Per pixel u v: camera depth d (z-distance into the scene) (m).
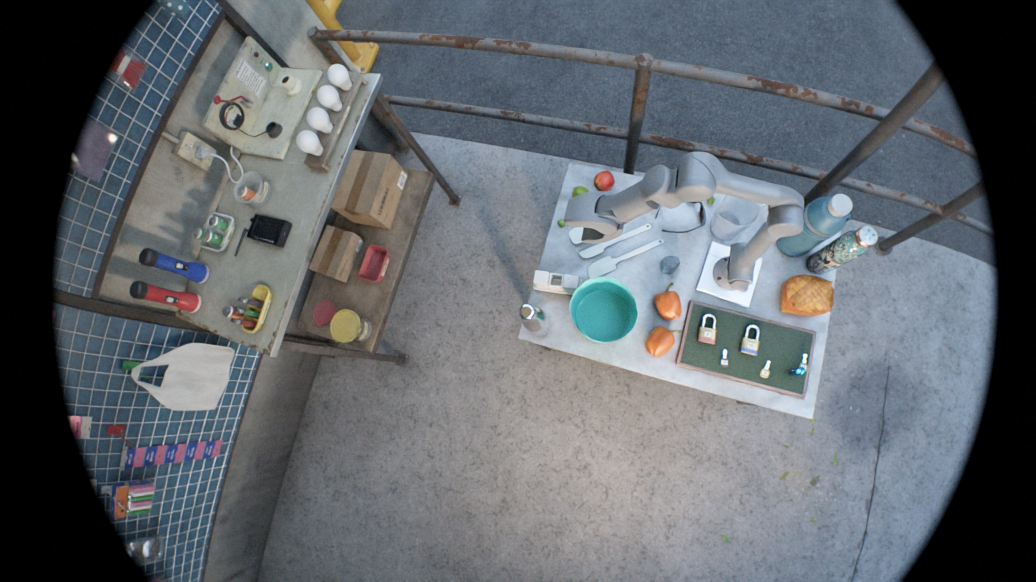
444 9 2.352
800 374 1.056
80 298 0.866
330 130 1.143
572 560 1.626
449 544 1.719
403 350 1.938
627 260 1.284
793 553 1.486
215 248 1.166
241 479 1.627
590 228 0.961
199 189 1.191
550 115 2.072
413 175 1.760
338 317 1.554
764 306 1.186
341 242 1.652
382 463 1.841
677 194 0.728
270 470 1.798
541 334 1.236
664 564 1.565
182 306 1.092
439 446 1.816
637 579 1.569
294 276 1.104
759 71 1.937
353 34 1.349
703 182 0.683
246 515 1.687
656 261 1.268
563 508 1.677
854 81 1.844
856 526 1.460
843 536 1.462
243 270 1.140
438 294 1.968
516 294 1.903
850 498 1.490
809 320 1.155
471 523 1.723
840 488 1.506
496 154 2.074
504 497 1.725
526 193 2.001
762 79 1.064
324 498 1.851
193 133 1.119
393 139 2.130
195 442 1.311
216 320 1.122
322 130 1.122
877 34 1.873
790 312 1.149
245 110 1.188
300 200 1.154
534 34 2.200
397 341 1.952
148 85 0.902
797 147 1.827
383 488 1.817
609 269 1.280
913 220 1.665
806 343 1.132
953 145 0.945
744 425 1.626
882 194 1.310
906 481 1.455
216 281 1.150
